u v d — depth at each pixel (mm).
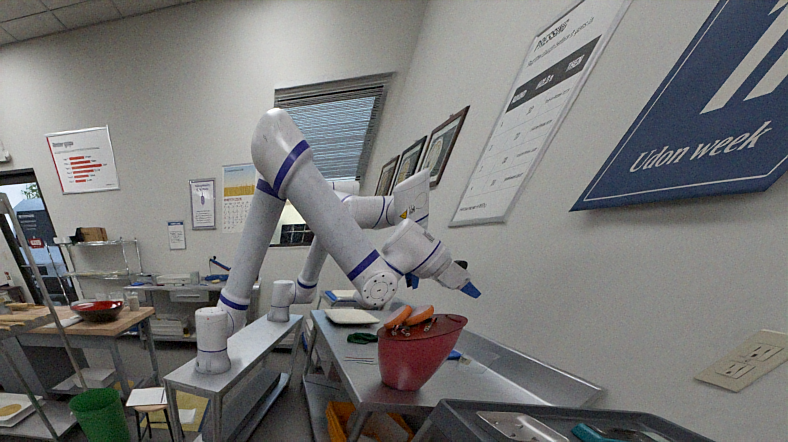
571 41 890
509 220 1057
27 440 1985
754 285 508
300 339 3749
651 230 655
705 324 559
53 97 2662
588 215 791
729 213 544
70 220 3366
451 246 1386
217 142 2628
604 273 738
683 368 582
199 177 2830
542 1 1016
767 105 498
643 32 710
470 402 684
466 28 1456
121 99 2572
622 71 747
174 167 2820
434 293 1485
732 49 547
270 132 678
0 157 3046
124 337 4223
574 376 762
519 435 597
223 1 2101
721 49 561
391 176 2194
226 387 1133
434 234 1545
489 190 1169
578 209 789
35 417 1931
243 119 2491
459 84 1464
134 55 2375
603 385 714
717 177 545
